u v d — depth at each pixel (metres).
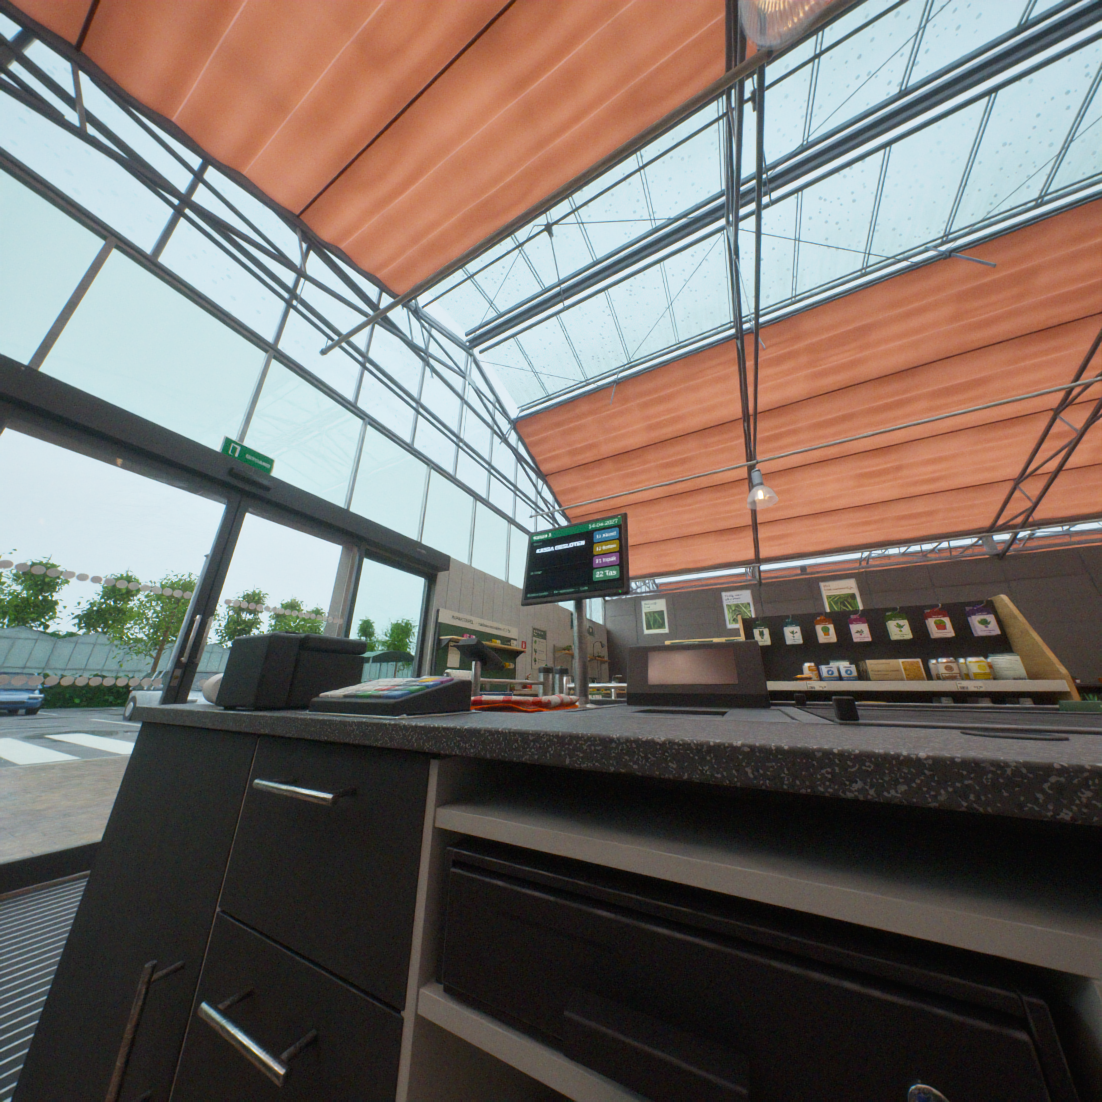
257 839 0.510
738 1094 0.211
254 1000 0.429
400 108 2.918
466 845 0.380
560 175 3.546
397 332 4.530
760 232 2.818
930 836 0.323
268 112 2.800
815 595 8.015
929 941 0.238
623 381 5.887
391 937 0.371
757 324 3.522
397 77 2.684
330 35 2.480
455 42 2.596
